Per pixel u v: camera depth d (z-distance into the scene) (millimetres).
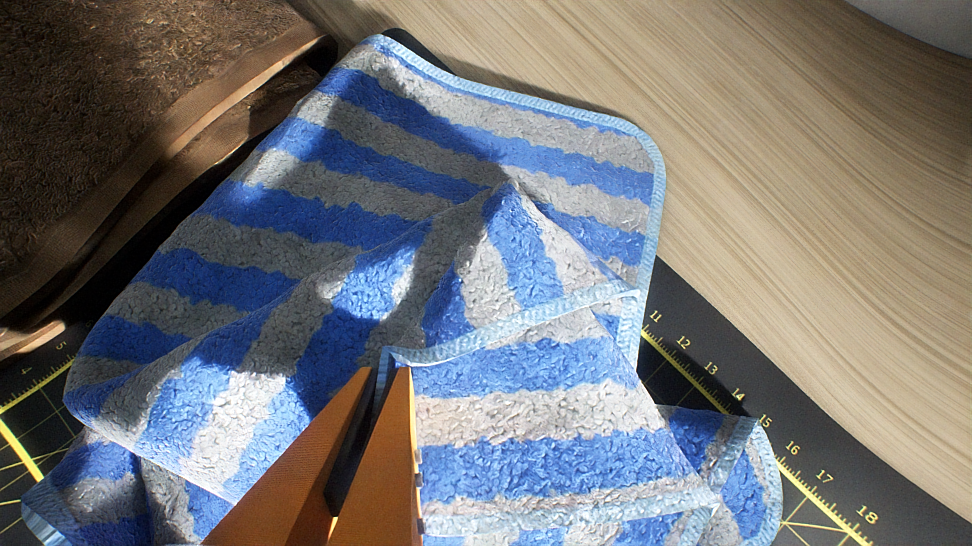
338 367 115
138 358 126
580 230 144
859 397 136
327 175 137
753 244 149
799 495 127
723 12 171
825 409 135
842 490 127
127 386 110
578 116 161
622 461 108
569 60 170
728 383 136
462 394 113
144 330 128
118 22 146
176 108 137
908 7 164
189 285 132
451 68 171
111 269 147
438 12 178
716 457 121
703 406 135
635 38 170
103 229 131
